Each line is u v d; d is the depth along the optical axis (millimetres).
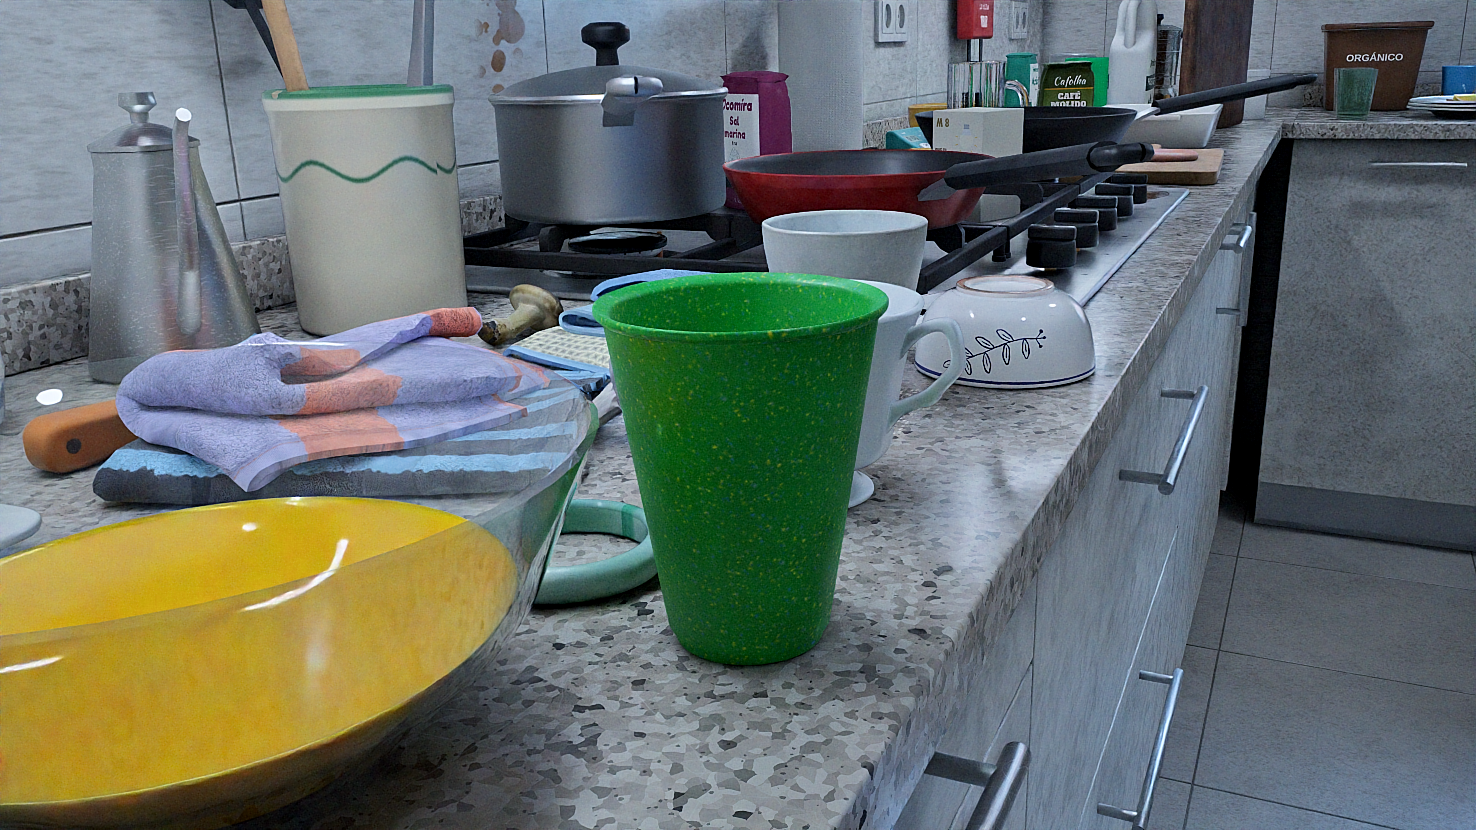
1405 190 2370
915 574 408
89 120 752
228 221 856
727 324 380
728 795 290
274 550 341
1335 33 2644
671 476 329
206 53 825
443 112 769
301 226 755
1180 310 893
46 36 722
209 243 689
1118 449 958
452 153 786
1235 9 2234
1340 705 1984
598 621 380
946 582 401
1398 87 2634
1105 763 1095
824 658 353
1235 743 1886
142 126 673
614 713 327
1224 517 2770
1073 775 914
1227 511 2805
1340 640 2196
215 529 358
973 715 579
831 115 1547
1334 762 1830
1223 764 1833
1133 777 1355
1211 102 1321
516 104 879
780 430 317
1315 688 2038
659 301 370
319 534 352
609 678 346
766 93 1218
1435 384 2441
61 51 731
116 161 660
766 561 334
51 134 731
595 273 932
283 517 366
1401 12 2779
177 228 633
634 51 1326
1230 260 1978
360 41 954
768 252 570
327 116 725
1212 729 1926
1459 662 2107
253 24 858
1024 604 668
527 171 894
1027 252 897
